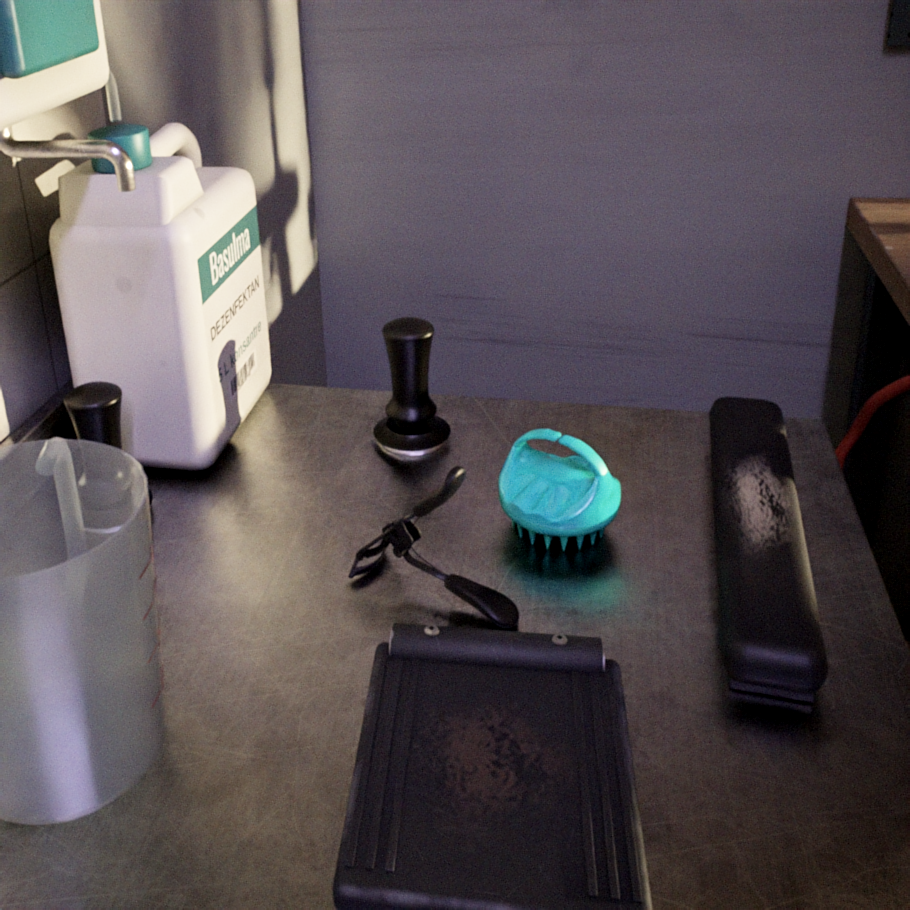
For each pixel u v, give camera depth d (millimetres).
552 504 670
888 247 1205
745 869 461
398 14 1461
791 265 1442
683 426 819
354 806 485
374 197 1573
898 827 476
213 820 503
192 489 784
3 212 765
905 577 1567
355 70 1508
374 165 1554
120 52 954
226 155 1227
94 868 484
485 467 783
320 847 485
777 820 483
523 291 1563
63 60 605
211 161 1181
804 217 1414
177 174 739
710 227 1453
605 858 452
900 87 1324
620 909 430
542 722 525
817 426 805
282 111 1429
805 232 1421
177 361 759
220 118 1203
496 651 564
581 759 500
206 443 787
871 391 1403
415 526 648
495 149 1495
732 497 667
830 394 1494
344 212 1595
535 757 505
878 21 1304
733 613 567
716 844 473
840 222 1404
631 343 1547
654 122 1421
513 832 467
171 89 1067
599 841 460
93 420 713
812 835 474
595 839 461
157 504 768
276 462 812
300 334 1555
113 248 738
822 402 1502
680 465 767
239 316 834
